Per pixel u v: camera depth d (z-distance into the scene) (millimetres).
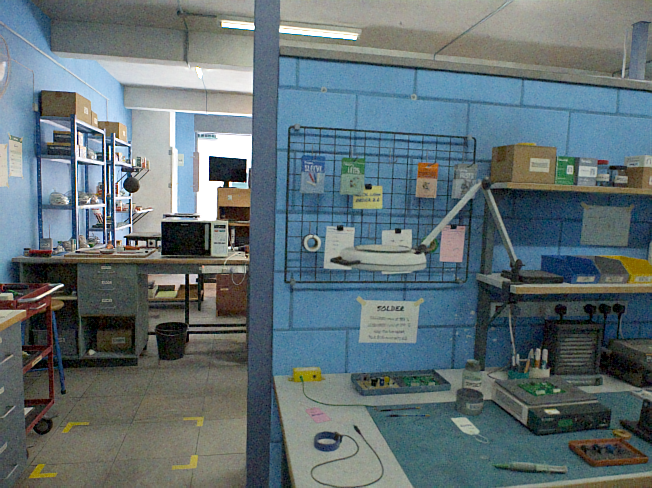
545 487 1002
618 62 4759
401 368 1673
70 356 3566
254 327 1568
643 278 1554
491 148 1647
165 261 3570
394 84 1560
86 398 3084
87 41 4144
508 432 1233
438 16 3758
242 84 6387
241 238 5290
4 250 3344
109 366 3652
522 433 1229
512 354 1518
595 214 1752
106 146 5829
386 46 4563
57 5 3768
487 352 1731
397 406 1368
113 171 5089
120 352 3699
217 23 3895
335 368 1626
